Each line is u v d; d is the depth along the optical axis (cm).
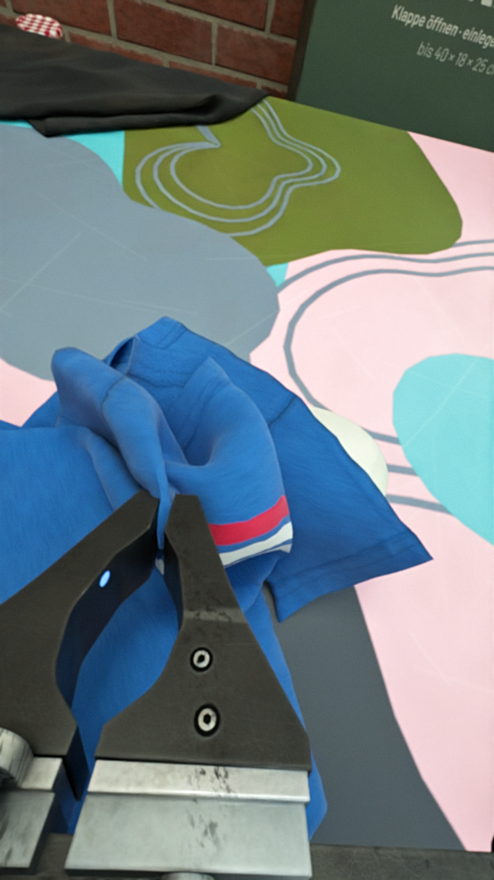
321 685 18.9
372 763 17.8
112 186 34.5
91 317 27.1
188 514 12.1
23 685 7.0
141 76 43.1
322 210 38.5
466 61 54.6
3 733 5.6
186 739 6.6
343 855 6.1
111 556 10.1
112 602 10.8
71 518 18.1
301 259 34.3
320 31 53.2
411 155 47.5
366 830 16.7
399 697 19.3
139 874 5.5
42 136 36.1
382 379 29.2
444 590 22.3
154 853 5.5
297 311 31.1
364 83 57.8
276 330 29.7
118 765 6.2
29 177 33.0
